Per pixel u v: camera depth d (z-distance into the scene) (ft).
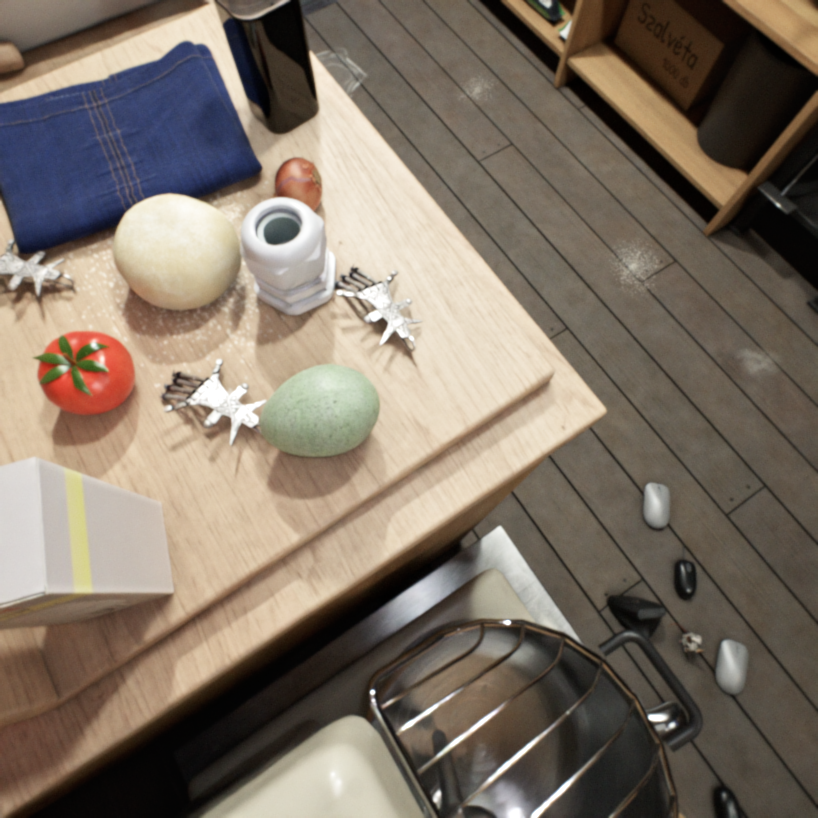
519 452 1.236
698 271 4.785
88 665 1.031
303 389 1.023
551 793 1.986
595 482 4.131
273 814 0.954
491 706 2.115
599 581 3.881
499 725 2.093
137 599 0.998
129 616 1.061
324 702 2.193
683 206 5.029
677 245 4.880
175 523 1.123
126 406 1.213
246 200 1.411
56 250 1.357
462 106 5.461
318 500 1.140
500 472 1.220
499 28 5.851
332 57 5.705
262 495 1.143
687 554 3.946
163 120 1.462
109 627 1.054
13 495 0.733
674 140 4.878
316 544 1.166
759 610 3.814
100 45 1.692
